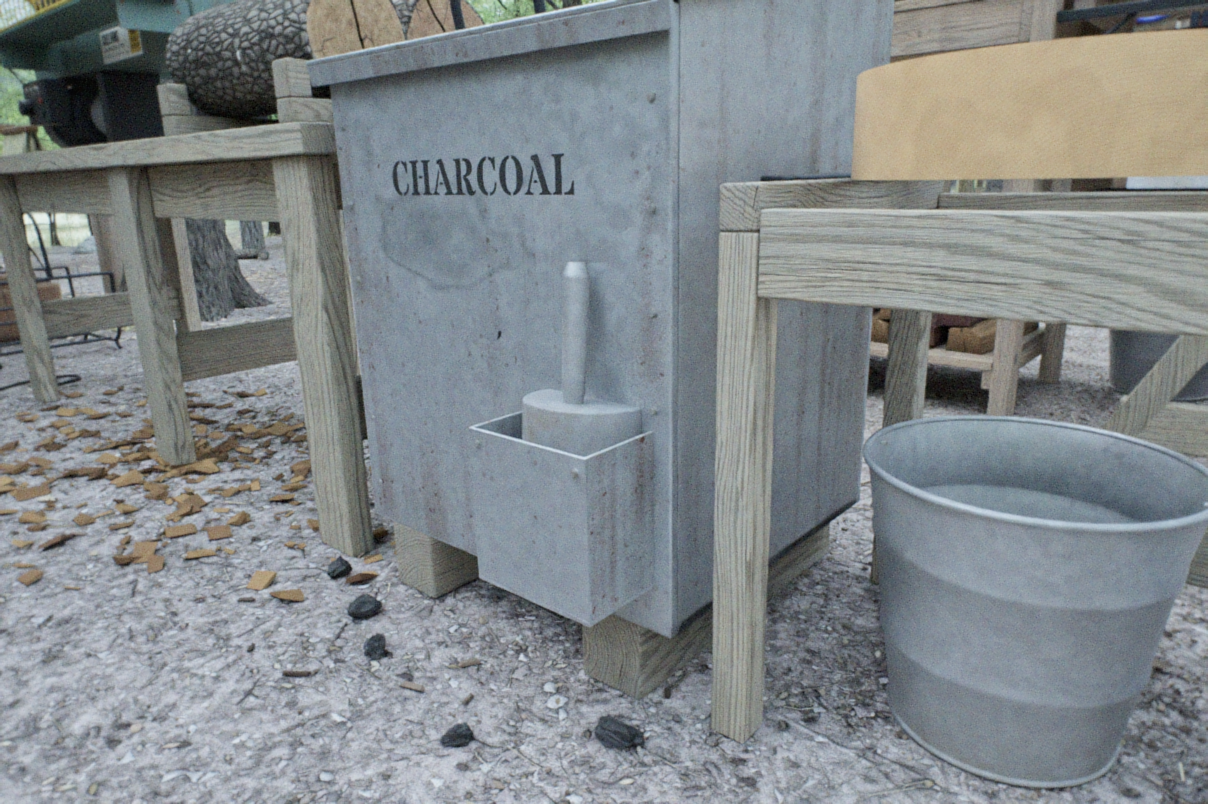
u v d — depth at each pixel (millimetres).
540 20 700
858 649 928
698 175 700
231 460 1594
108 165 1407
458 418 936
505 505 762
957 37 1615
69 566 1175
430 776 746
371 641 930
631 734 764
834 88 861
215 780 747
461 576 1085
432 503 1010
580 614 726
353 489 1158
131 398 2096
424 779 742
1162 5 1408
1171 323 478
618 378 760
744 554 722
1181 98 497
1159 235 472
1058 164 530
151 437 1768
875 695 846
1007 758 710
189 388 2176
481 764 760
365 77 884
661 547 772
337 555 1190
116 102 1768
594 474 691
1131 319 490
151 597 1081
